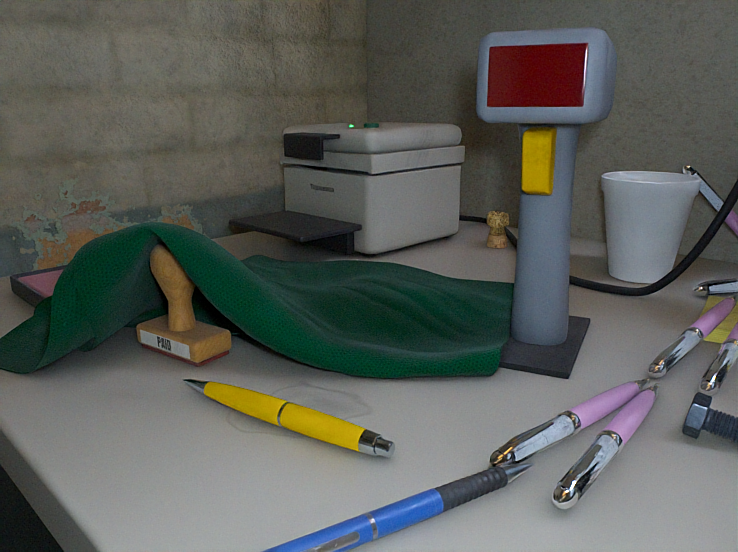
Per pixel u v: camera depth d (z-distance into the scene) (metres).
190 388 0.358
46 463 0.285
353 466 0.281
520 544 0.231
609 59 0.318
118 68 0.675
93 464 0.284
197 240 0.369
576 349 0.396
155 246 0.388
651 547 0.228
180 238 0.360
